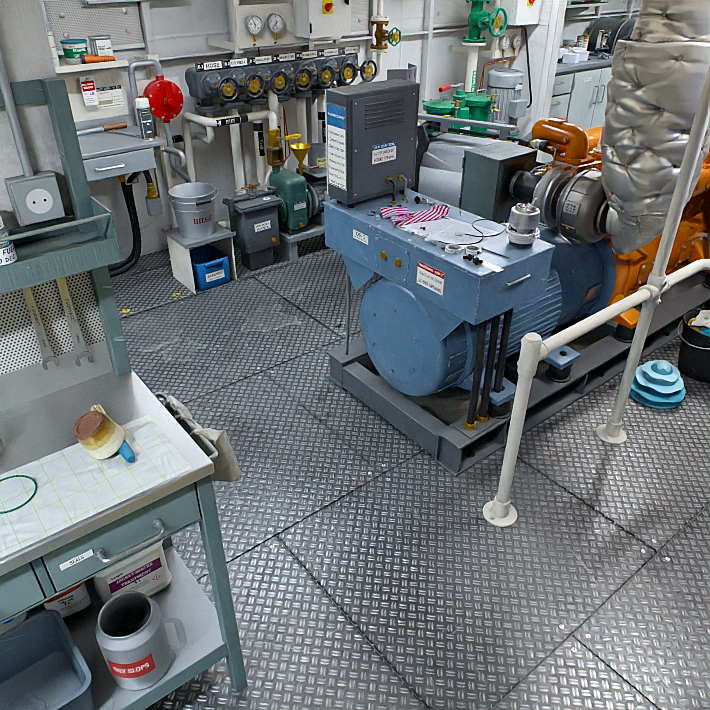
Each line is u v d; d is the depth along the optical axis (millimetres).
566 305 2762
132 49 3549
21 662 1537
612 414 2586
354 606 1959
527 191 2787
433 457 2527
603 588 2014
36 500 1178
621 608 1952
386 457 2526
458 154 3472
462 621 1916
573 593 1999
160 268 3971
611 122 2279
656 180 2250
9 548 1084
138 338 3273
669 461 2509
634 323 2903
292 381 2959
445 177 3554
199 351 3171
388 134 2372
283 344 3228
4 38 1116
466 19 4934
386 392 2671
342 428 2675
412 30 4696
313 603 1967
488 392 2394
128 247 4054
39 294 1340
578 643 1854
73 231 1343
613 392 2894
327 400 2837
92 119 3325
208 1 3692
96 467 1254
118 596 1507
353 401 2832
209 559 1425
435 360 2352
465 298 2053
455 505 2312
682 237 3322
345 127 2250
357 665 1797
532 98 4884
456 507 2304
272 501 2326
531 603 1968
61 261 1197
